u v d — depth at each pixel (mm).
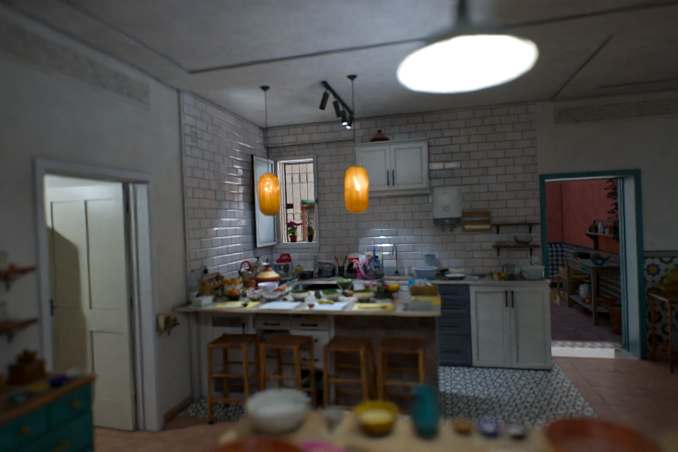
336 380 3236
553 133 4741
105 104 2962
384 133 5227
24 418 1881
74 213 3534
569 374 4214
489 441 1497
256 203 5128
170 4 2406
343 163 5460
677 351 4153
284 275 5093
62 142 2612
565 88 4275
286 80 3775
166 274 3599
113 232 3412
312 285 5281
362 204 3653
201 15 2546
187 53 3099
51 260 3603
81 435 2176
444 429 1609
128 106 3181
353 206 3652
